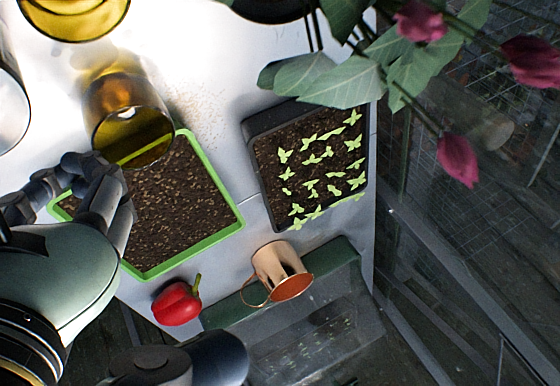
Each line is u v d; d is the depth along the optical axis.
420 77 0.222
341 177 0.658
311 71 0.248
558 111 1.159
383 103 1.314
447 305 1.545
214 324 0.806
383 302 1.378
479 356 0.804
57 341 0.157
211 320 0.812
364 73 0.214
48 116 0.393
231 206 0.558
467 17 0.195
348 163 0.637
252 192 0.640
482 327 1.440
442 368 1.384
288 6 0.329
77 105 0.401
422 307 0.961
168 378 0.082
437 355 1.412
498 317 0.676
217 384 0.094
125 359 0.089
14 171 0.416
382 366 1.425
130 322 1.485
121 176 0.247
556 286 1.475
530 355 0.629
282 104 0.529
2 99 0.239
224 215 0.584
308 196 0.651
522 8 1.982
